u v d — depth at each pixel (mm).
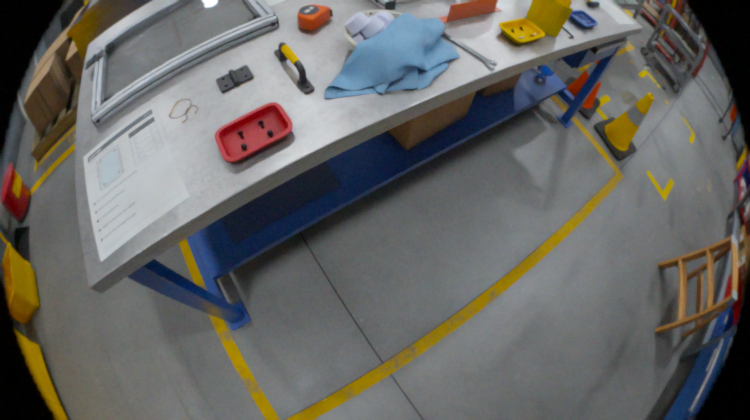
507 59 694
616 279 1372
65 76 1478
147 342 1139
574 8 888
